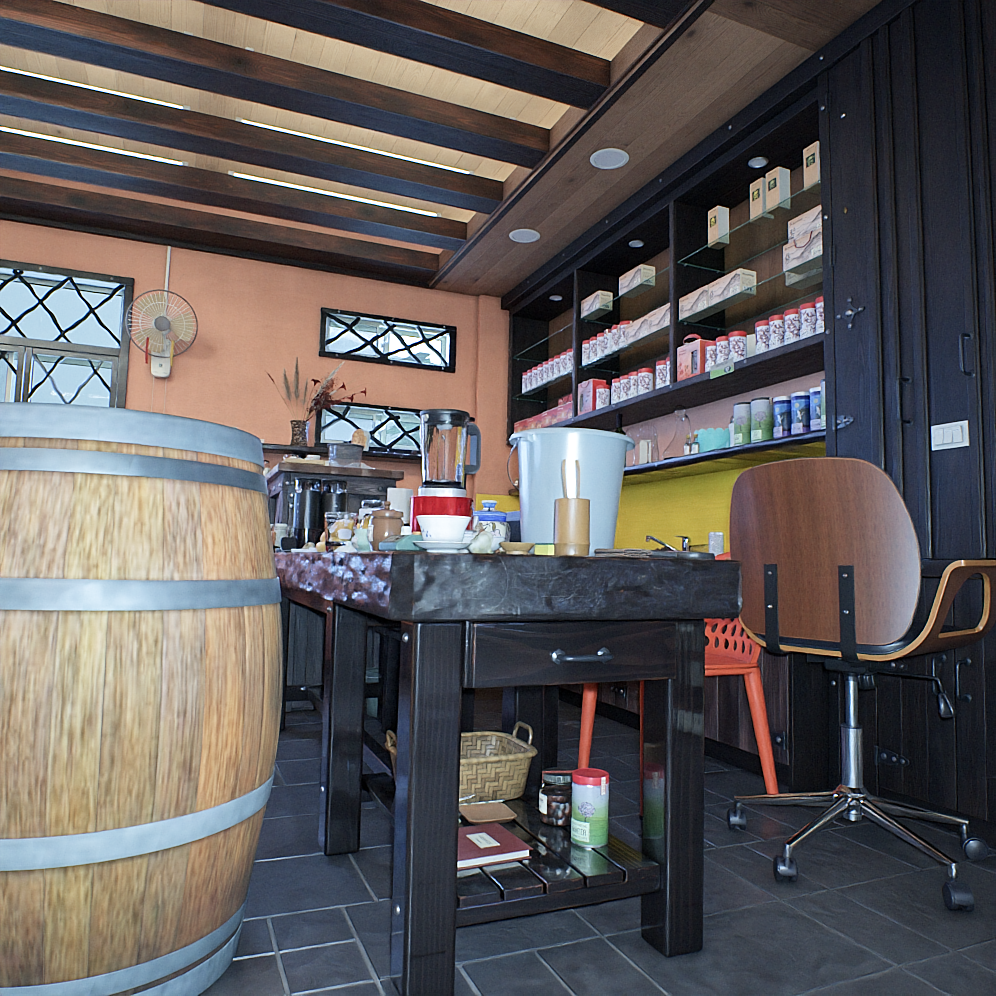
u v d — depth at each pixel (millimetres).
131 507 1153
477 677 1244
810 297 3129
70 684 1068
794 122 2897
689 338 3536
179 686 1151
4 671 1050
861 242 2482
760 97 2945
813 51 2686
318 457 3684
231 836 1250
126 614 1116
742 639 2451
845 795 1887
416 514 2106
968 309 2105
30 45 2776
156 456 1191
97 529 1123
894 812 1902
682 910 1400
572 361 4475
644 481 4137
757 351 3005
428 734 1236
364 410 4987
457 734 1255
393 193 3888
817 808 2283
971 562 1674
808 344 2730
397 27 2659
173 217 4304
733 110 3057
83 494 1127
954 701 2098
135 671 1111
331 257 4743
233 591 1253
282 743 2939
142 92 3549
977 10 2122
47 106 3165
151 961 1142
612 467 1661
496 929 1488
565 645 1311
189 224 4336
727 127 3123
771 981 1315
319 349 4835
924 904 1628
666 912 1391
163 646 1141
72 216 4219
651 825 1445
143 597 1132
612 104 3034
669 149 3362
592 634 1333
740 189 3433
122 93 3558
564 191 3773
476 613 1220
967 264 2114
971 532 2080
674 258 3536
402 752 1263
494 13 2990
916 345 2254
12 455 1120
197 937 1210
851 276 2514
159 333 4299
